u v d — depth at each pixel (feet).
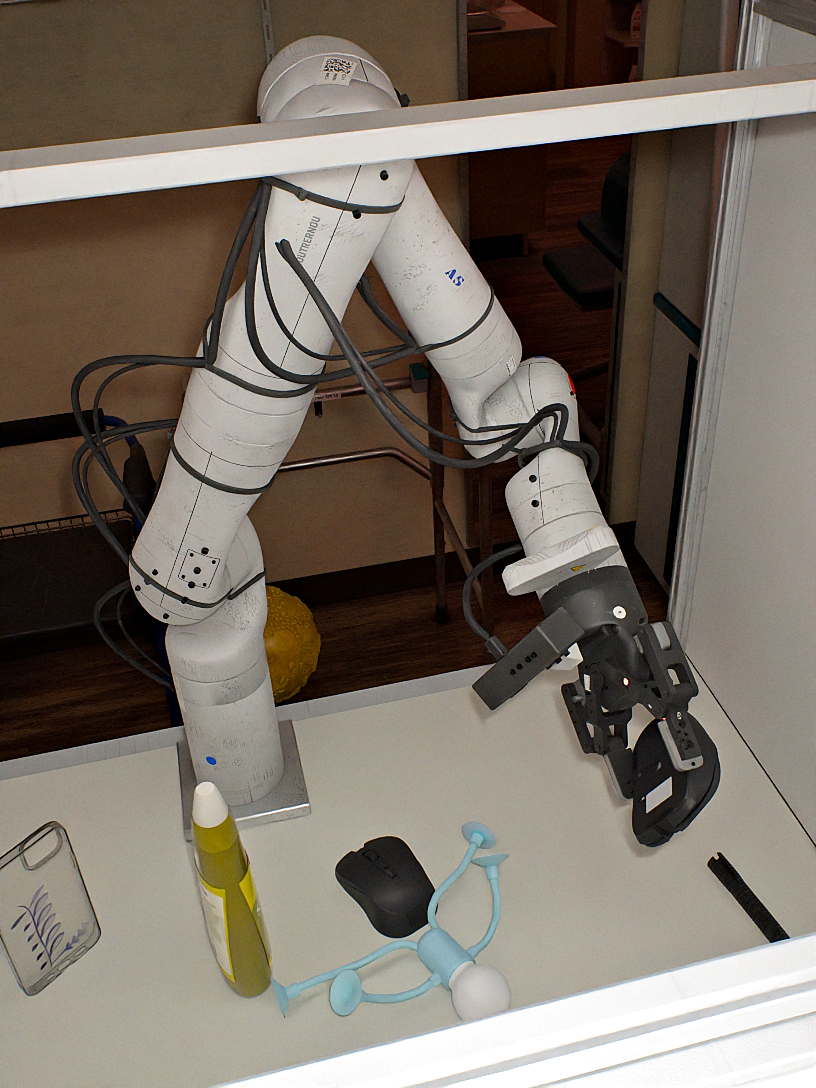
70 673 8.604
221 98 6.725
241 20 6.502
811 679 3.304
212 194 7.043
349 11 6.604
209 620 3.330
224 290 2.333
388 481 8.603
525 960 3.178
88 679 8.537
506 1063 0.538
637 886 3.367
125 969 3.213
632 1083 0.520
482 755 3.836
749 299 3.272
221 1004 3.108
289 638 7.689
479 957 3.193
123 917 3.360
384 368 8.029
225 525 2.859
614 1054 0.547
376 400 2.319
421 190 2.512
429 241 2.542
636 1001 0.554
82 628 6.277
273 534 8.650
